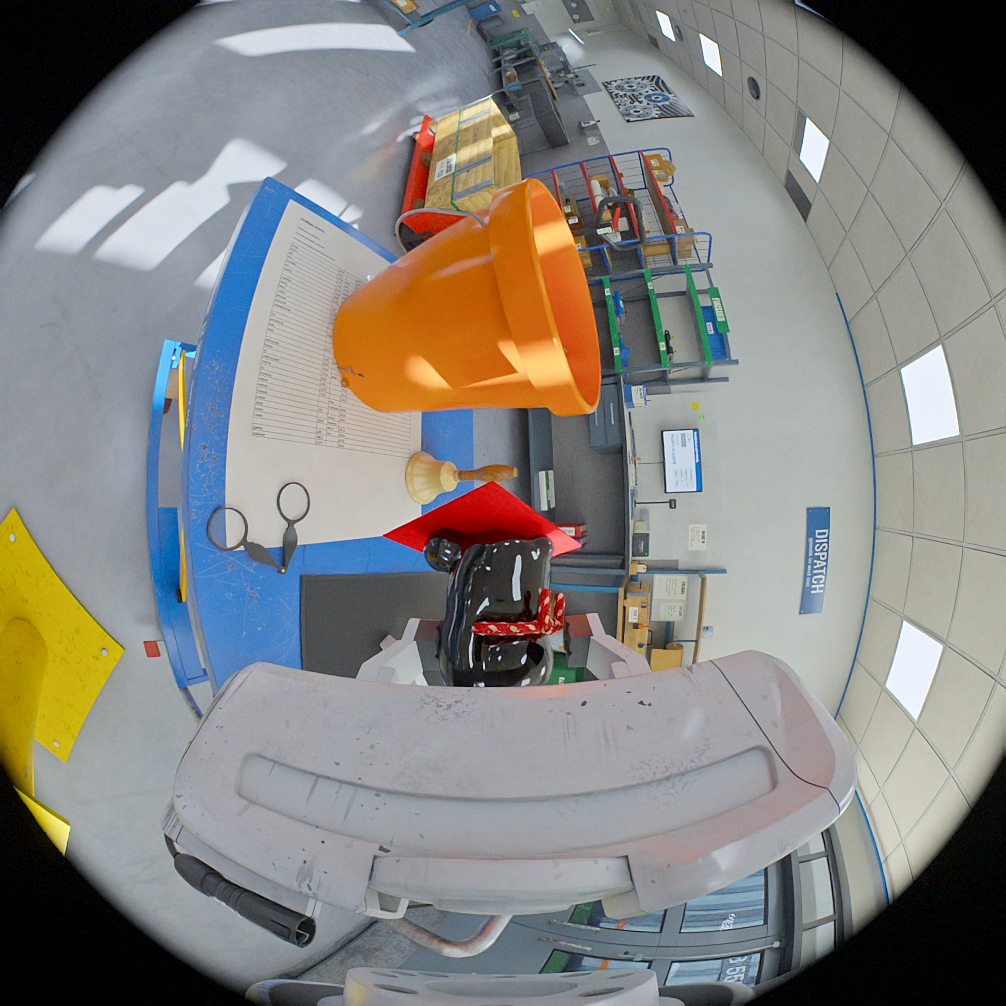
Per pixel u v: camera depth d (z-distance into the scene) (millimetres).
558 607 147
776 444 2097
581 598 2831
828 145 687
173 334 593
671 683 84
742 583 2209
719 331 1918
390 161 1299
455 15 1531
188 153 378
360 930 592
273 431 292
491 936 139
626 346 2661
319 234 312
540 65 2302
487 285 232
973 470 483
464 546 148
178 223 486
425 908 898
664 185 2284
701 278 2310
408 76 1218
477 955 535
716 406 2329
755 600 2145
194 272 603
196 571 211
